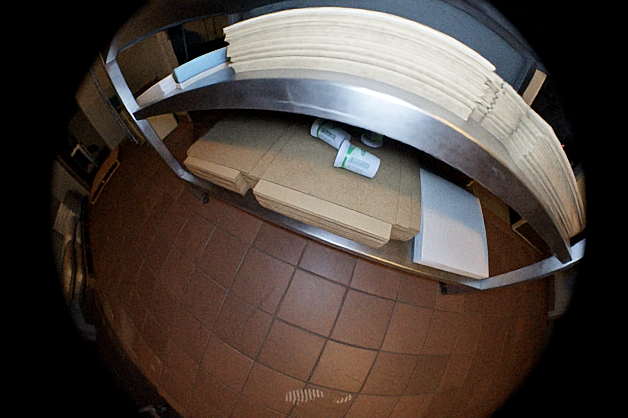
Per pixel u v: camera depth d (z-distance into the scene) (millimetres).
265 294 495
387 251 358
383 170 382
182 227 599
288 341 417
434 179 428
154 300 408
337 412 259
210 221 622
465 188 472
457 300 453
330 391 316
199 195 598
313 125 383
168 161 386
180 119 1119
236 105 121
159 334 332
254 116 512
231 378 312
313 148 413
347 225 314
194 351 340
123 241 516
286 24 65
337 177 365
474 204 388
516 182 59
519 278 150
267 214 401
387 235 298
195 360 319
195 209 649
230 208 656
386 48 65
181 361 297
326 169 376
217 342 383
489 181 79
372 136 401
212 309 445
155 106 141
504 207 707
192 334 377
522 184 55
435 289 491
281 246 583
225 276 514
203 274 508
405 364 352
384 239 301
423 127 82
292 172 370
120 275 408
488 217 659
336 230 349
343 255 571
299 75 89
